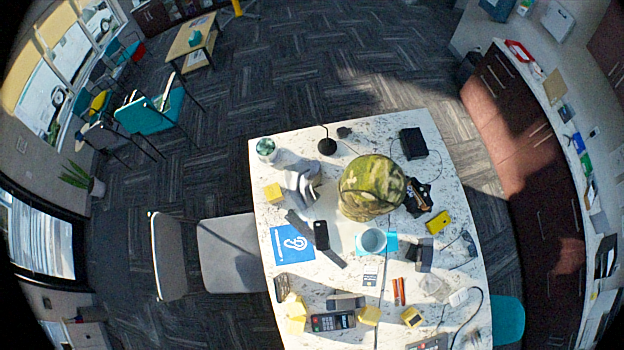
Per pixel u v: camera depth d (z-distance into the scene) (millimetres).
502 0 1075
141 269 1231
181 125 1875
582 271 417
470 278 660
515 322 471
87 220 1302
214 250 980
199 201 1547
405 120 989
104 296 967
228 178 1637
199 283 1256
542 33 902
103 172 1632
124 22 2100
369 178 531
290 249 746
